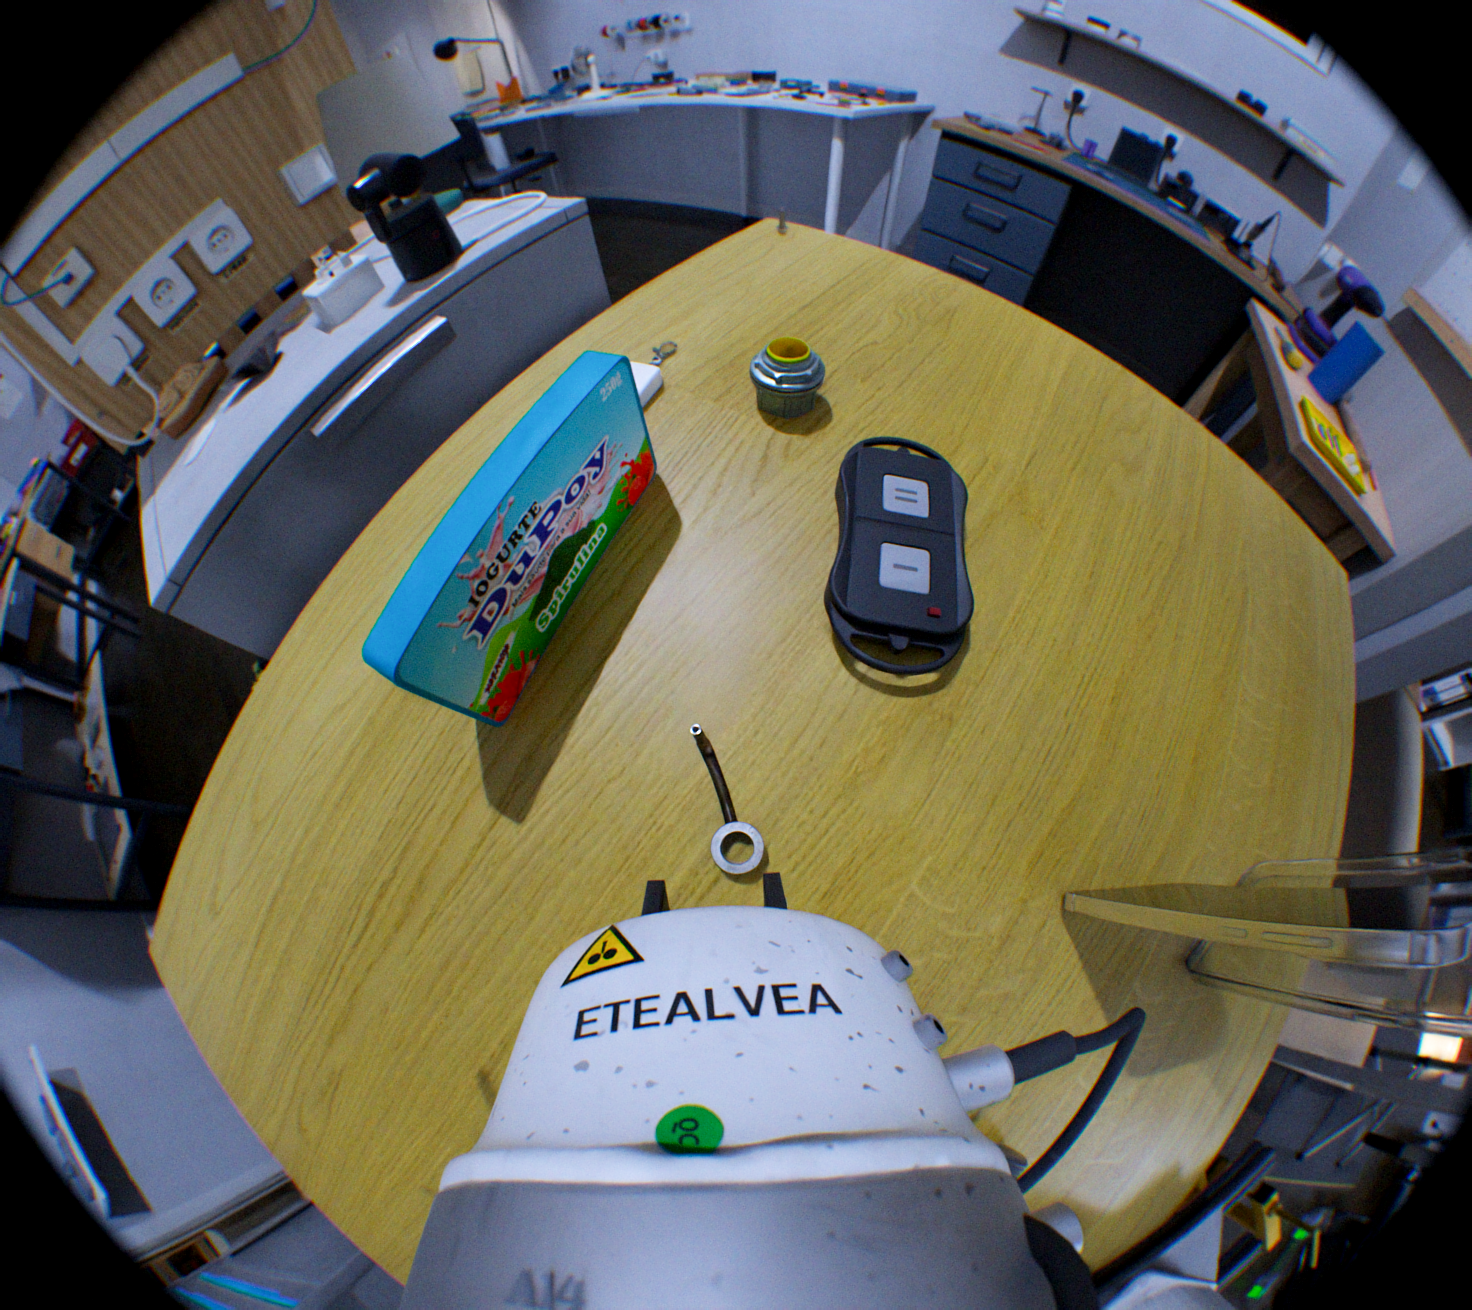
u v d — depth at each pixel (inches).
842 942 2.85
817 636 7.99
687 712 7.65
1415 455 7.89
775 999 2.23
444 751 7.51
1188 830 6.57
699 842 7.01
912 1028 2.26
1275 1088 20.56
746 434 9.46
